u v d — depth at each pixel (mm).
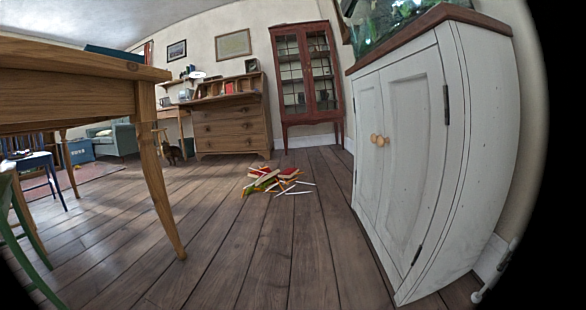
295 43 2068
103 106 310
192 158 2143
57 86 183
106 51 293
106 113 318
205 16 2381
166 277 357
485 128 107
